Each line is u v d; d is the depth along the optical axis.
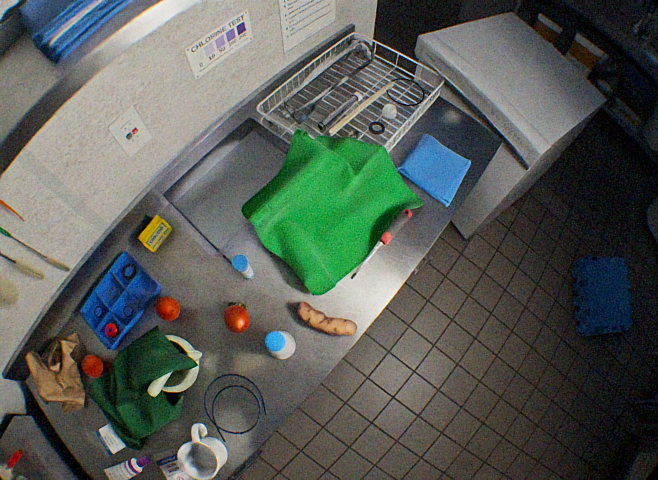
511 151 1.114
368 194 0.872
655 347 1.492
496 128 1.083
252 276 0.807
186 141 0.818
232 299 0.795
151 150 0.736
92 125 0.550
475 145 0.950
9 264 0.522
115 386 0.674
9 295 0.504
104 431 0.655
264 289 0.804
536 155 0.977
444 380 1.529
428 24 2.461
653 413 1.320
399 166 0.898
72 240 0.670
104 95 0.531
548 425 1.401
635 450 1.089
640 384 1.416
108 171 0.659
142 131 0.669
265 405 0.709
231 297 0.797
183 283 0.807
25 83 0.250
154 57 0.570
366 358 1.577
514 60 1.117
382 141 0.949
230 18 0.648
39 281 0.629
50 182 0.531
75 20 0.249
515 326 1.611
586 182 1.931
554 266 1.723
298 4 0.773
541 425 1.406
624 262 1.597
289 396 0.717
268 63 0.864
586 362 1.513
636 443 1.130
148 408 0.652
